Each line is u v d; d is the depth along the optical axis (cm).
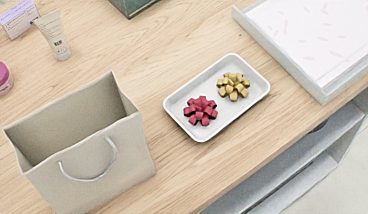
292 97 93.5
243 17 104.3
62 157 66.0
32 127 70.5
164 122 92.1
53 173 67.5
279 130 90.1
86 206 81.8
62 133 76.7
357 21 100.5
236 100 91.8
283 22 100.9
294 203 172.7
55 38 94.4
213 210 124.9
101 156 71.2
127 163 77.5
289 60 97.0
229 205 125.4
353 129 147.1
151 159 81.0
